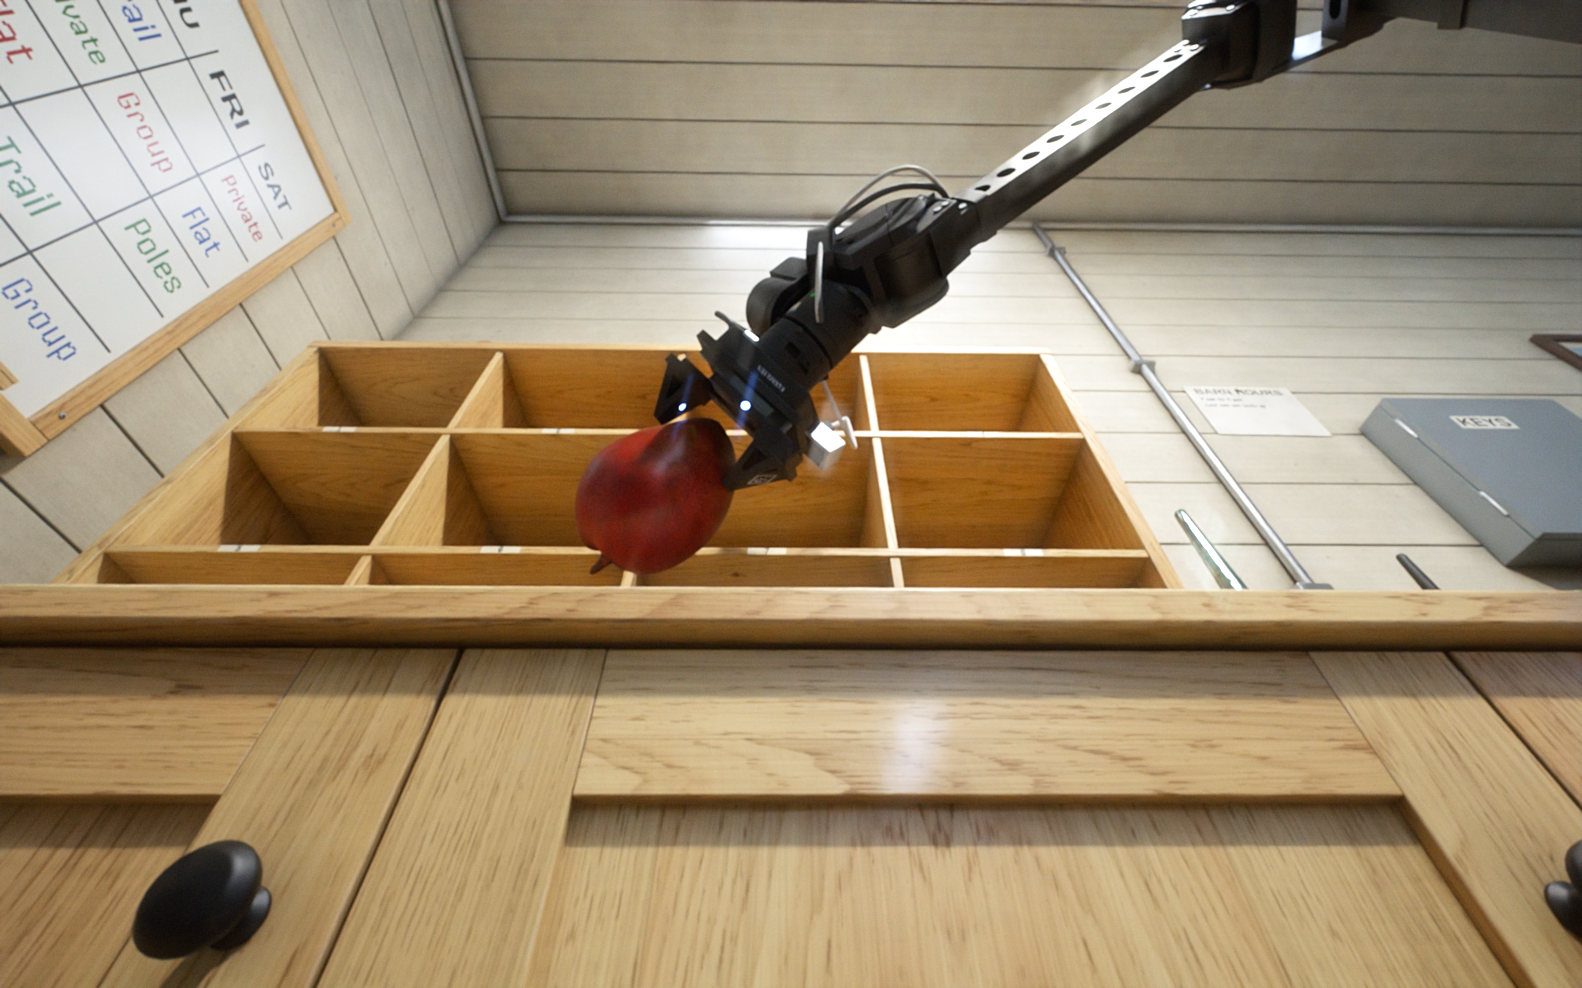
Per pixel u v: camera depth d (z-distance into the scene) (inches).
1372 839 10.38
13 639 12.43
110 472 32.93
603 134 72.05
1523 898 9.51
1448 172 75.32
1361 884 9.89
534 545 33.54
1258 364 55.39
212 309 37.70
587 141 72.51
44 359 29.47
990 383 35.42
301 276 45.66
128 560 23.46
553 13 64.65
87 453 31.85
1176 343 57.85
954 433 29.05
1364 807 10.75
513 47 66.54
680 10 64.55
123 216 32.92
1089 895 9.73
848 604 12.60
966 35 66.09
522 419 36.34
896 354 34.16
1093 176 75.37
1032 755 11.01
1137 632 12.52
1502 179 75.88
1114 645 12.81
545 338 56.86
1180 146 73.25
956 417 36.96
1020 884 9.83
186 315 36.09
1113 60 67.64
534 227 76.13
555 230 75.36
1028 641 12.70
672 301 62.53
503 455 29.44
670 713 11.49
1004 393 35.87
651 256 70.35
